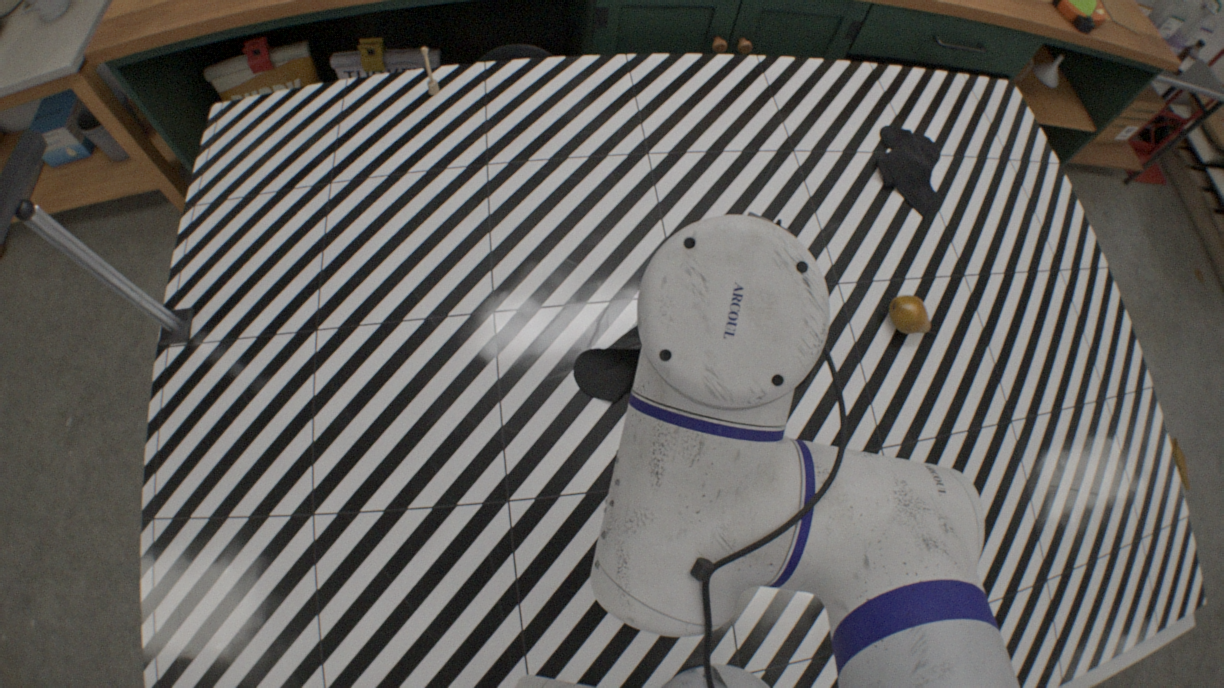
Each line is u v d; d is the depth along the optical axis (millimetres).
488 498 773
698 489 317
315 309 854
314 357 826
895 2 1159
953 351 902
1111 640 725
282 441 777
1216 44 1807
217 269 868
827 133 1054
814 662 714
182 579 688
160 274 1674
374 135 982
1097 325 950
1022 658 717
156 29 964
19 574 1266
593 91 1047
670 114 1038
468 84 1038
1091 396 891
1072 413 876
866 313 914
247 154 956
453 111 1011
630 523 334
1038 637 729
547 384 837
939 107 1122
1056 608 747
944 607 256
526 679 511
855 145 1050
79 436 1452
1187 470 1623
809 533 317
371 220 917
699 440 316
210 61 1478
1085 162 2002
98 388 1514
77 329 1578
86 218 1737
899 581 279
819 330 274
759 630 728
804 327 273
